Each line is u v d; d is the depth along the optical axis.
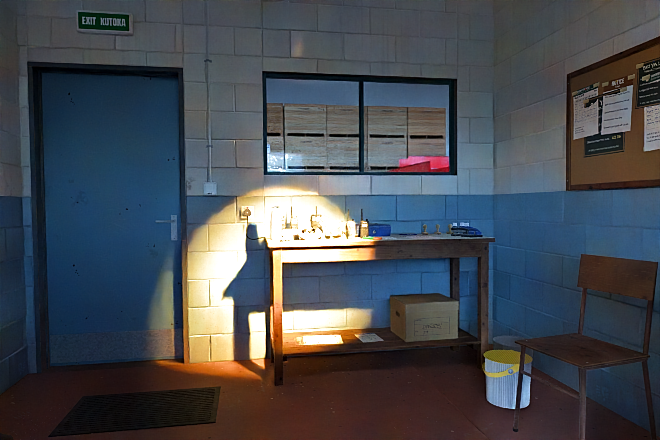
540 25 3.143
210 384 3.009
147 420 2.489
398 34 3.604
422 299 3.342
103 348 3.411
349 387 2.939
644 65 2.312
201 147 3.382
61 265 3.347
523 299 3.382
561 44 2.937
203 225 3.400
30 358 3.231
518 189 3.423
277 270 2.952
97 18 3.187
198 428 2.413
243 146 3.431
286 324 3.527
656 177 2.255
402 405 2.668
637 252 2.388
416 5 3.621
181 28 3.333
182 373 3.213
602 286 2.338
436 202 3.699
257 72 3.432
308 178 3.520
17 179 3.120
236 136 3.421
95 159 3.363
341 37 3.530
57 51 3.200
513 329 3.520
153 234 3.447
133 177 3.411
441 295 3.483
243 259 3.458
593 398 2.708
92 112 3.350
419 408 2.627
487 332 3.210
